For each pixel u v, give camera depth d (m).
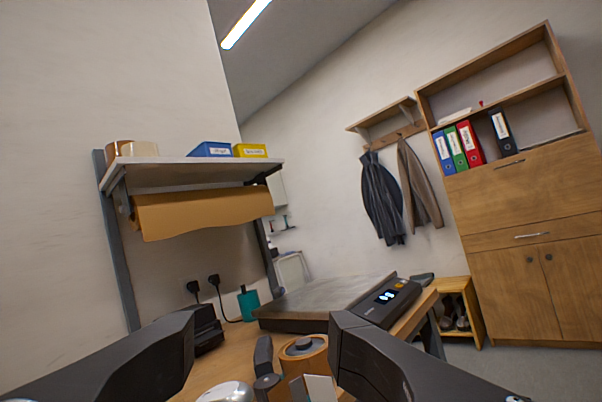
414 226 2.272
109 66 0.960
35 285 0.685
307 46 2.469
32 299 0.674
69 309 0.722
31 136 0.754
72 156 0.816
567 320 1.495
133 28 1.061
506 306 1.695
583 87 1.530
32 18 0.820
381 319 0.573
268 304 0.834
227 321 0.998
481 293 1.786
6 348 0.619
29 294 0.673
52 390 0.067
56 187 0.769
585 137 1.366
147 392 0.092
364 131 2.444
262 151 1.053
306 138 2.996
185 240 1.007
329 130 2.785
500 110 1.618
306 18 2.121
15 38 0.777
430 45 2.062
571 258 1.458
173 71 1.146
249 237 1.212
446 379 0.079
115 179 0.737
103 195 0.821
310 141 2.964
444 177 1.865
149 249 0.911
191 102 1.172
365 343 0.103
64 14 0.890
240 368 0.592
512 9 1.701
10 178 0.701
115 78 0.965
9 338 0.627
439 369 0.084
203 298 0.998
